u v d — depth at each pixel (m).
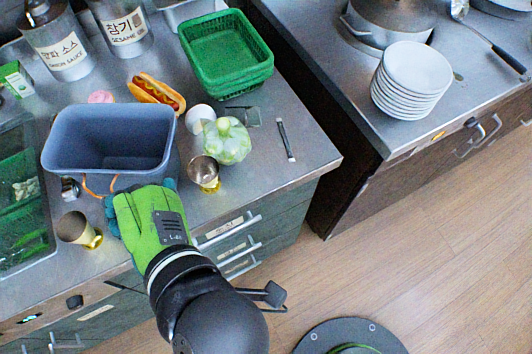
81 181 0.506
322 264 1.344
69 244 0.526
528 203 1.462
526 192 1.491
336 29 0.776
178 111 0.640
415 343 1.187
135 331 1.220
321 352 1.143
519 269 1.308
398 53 0.589
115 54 0.730
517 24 0.825
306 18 0.804
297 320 1.240
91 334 0.934
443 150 0.947
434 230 1.407
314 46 0.751
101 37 0.783
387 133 0.630
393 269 1.329
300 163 0.598
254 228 0.821
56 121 0.476
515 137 1.654
